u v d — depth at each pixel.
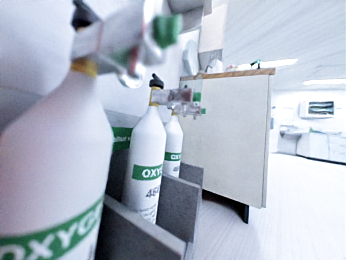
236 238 0.479
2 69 0.150
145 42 0.085
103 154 0.132
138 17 0.084
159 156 0.276
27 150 0.089
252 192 0.572
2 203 0.085
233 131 0.645
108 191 0.294
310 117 3.803
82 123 0.115
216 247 0.431
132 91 0.385
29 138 0.091
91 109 0.129
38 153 0.091
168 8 0.578
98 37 0.107
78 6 0.134
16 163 0.087
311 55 2.446
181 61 0.851
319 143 3.292
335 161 3.155
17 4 0.156
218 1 1.670
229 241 0.462
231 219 0.584
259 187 0.563
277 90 4.330
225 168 0.638
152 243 0.162
